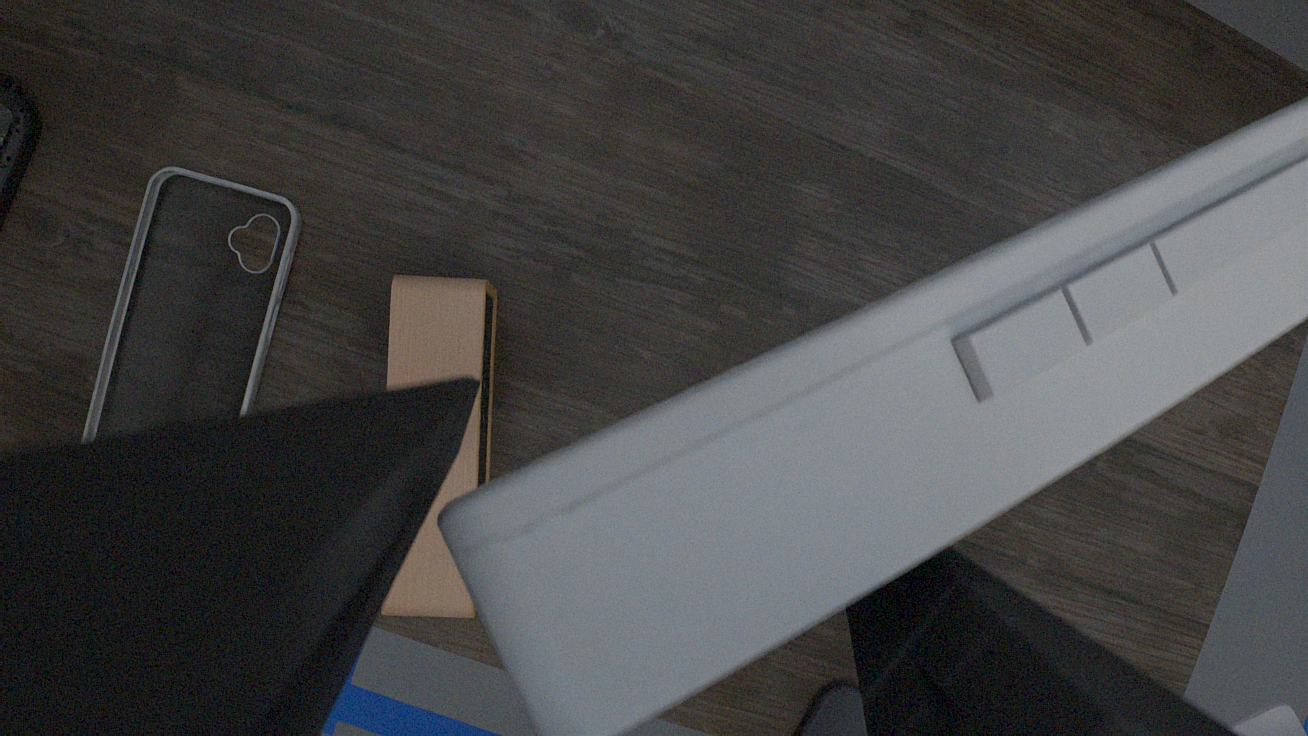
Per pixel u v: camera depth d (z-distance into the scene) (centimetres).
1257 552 50.3
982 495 8.0
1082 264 8.7
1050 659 6.5
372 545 5.9
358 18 42.5
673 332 45.0
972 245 47.0
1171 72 48.4
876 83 46.0
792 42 45.4
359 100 42.6
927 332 8.1
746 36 45.1
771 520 7.5
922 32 46.3
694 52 44.7
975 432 8.1
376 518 5.7
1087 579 48.5
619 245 44.5
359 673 43.6
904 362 8.0
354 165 42.7
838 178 45.9
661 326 44.9
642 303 44.7
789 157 45.5
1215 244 8.8
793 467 7.6
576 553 7.0
